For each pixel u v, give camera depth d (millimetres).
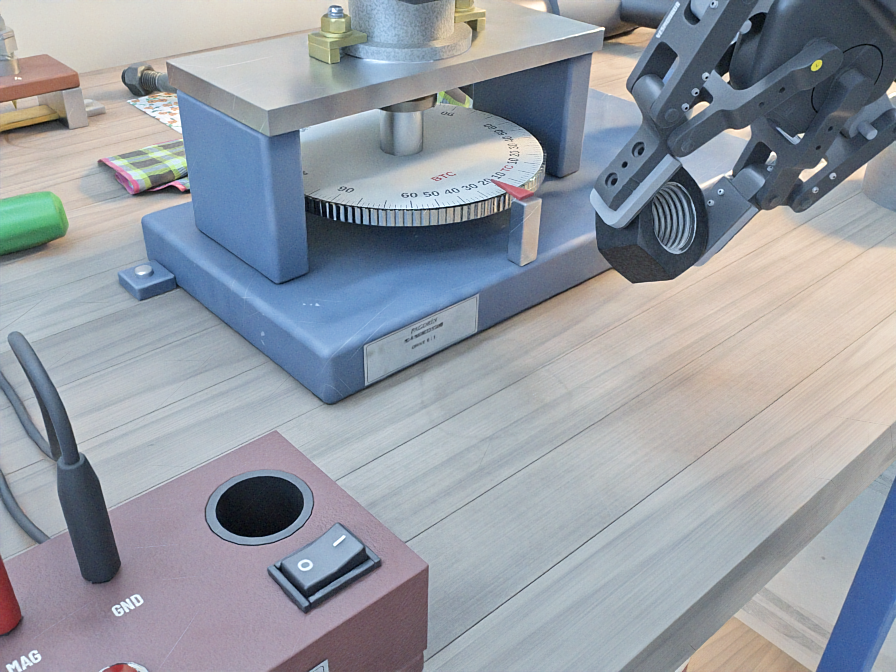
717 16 304
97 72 784
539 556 326
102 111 695
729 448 379
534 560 324
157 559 255
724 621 347
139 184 564
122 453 367
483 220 488
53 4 742
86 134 660
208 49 850
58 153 629
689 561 326
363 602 244
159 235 471
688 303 479
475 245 464
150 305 463
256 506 292
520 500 350
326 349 382
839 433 390
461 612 304
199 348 432
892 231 559
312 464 290
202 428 381
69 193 574
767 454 377
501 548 329
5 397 396
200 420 386
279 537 263
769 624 1409
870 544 910
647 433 386
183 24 827
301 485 282
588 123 620
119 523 266
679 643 318
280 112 376
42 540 305
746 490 358
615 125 618
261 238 417
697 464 370
